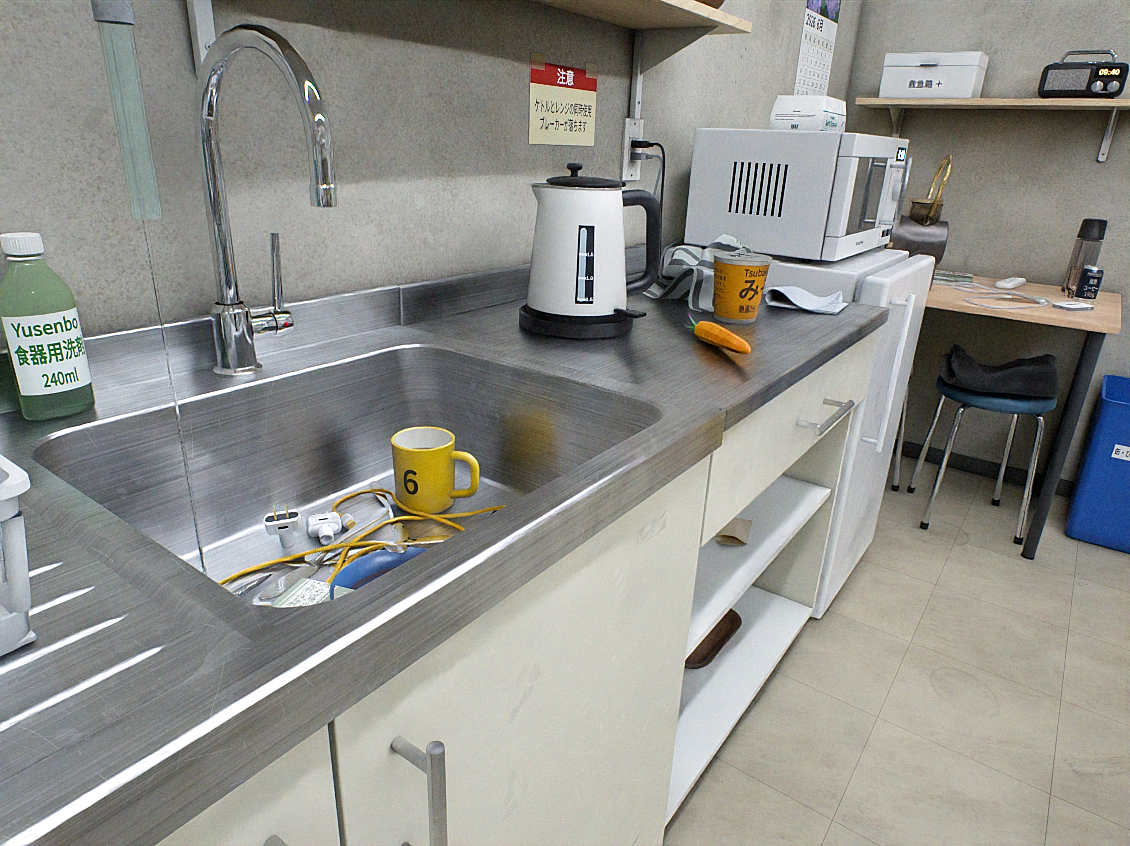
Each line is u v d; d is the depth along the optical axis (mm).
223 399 788
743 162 1517
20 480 369
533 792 670
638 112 1462
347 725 441
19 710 355
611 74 1387
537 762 661
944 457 2141
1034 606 1856
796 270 1499
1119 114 2119
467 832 590
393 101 997
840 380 1240
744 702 1346
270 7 828
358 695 426
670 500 763
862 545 1922
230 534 824
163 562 473
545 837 716
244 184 855
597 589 674
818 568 1596
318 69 895
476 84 1113
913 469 2637
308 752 419
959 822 1244
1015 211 2334
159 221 788
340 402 916
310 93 635
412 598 447
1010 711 1499
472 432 988
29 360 662
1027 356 2425
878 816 1249
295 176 905
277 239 843
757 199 1521
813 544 1587
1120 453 2059
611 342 1051
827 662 1620
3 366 689
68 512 529
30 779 314
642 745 880
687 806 1252
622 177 1494
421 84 1028
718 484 872
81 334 699
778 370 952
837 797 1282
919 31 2352
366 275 1032
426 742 512
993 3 2220
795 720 1451
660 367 943
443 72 1055
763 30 1871
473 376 965
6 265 686
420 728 502
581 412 872
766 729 1425
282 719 382
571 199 1015
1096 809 1280
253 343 838
